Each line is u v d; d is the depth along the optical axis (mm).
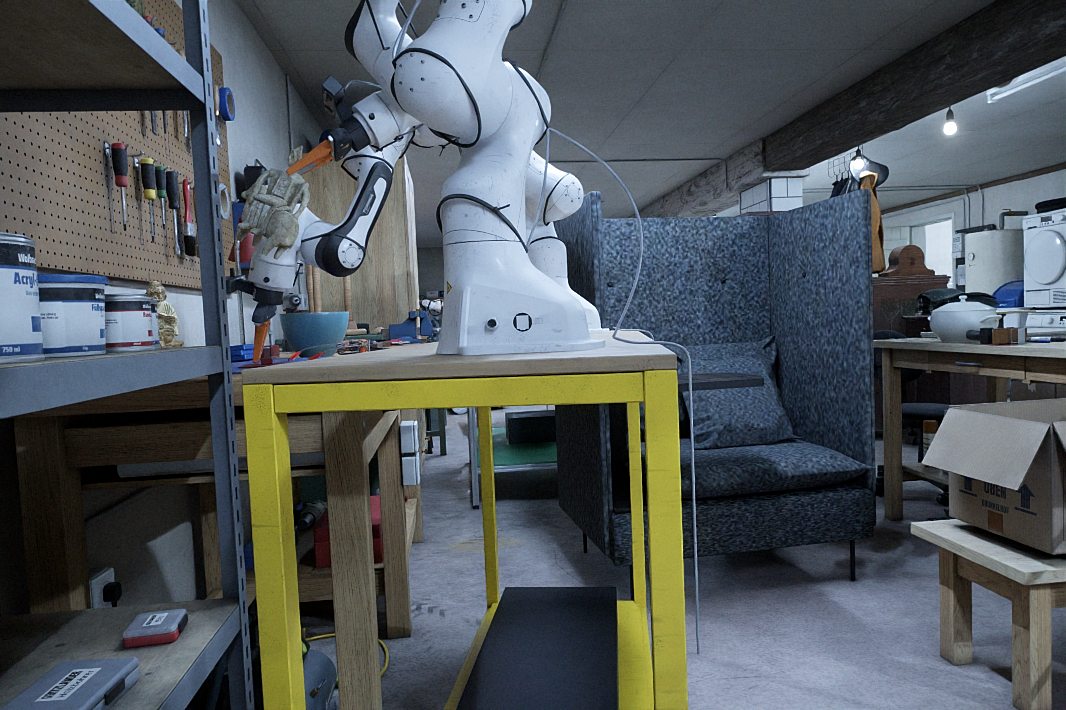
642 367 721
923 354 2963
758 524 2417
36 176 1396
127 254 1776
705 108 4797
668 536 728
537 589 1900
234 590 1210
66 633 1087
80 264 1547
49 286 802
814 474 2429
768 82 4305
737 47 3711
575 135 5358
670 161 6418
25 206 1355
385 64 1250
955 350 2690
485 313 901
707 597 2443
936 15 3409
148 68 1062
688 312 3020
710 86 4334
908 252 5100
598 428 2334
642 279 2974
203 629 1080
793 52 3819
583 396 731
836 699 1774
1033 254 6521
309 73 3819
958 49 3510
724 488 2381
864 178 5553
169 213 2059
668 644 735
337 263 1457
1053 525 1613
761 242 3068
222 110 2526
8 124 1315
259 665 1694
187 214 2113
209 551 2151
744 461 2451
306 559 2399
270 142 3413
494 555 2076
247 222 1285
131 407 1235
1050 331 2815
